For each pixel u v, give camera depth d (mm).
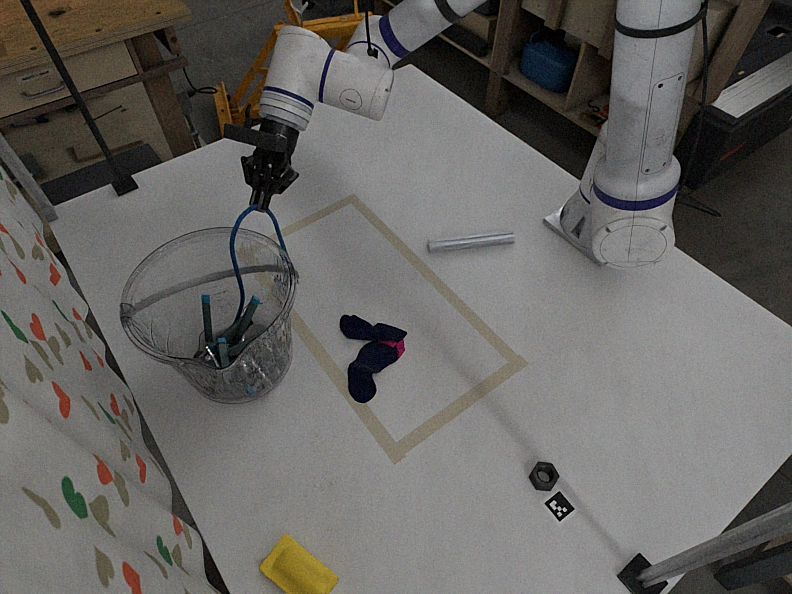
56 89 1712
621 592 886
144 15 1748
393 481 997
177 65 1931
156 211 1439
